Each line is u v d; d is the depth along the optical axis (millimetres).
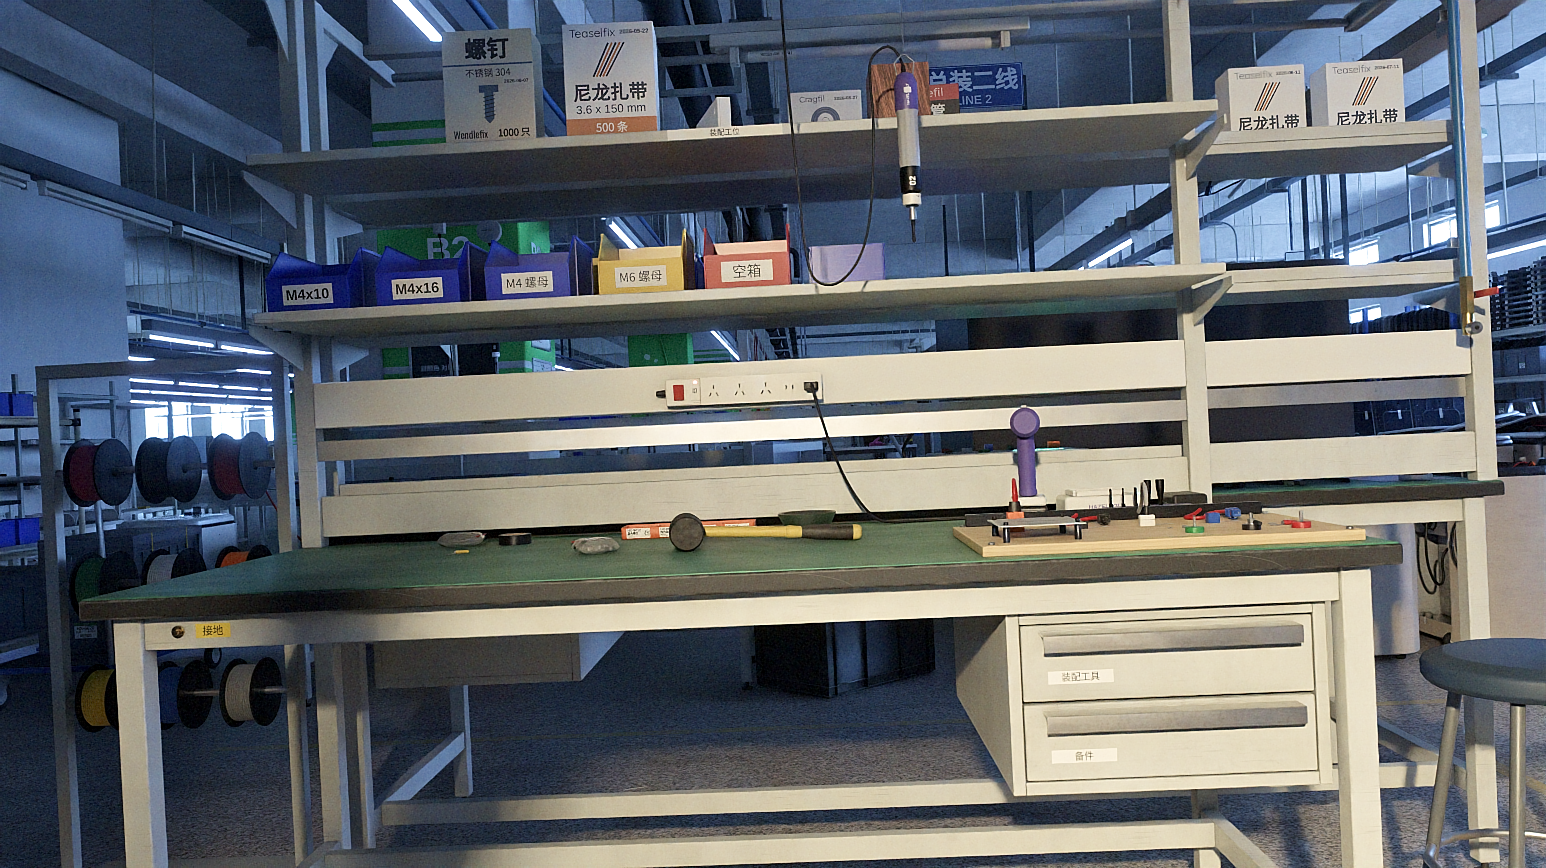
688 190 2475
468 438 2321
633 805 2515
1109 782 1636
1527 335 12792
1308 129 2359
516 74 2083
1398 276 2354
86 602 1625
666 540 2124
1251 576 1606
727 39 2662
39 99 9440
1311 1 2632
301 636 1652
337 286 2093
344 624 1650
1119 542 1614
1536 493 4401
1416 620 4385
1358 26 2791
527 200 2497
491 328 2419
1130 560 1574
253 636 1655
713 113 2142
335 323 2135
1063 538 1676
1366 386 2381
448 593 1606
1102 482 2284
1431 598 4918
